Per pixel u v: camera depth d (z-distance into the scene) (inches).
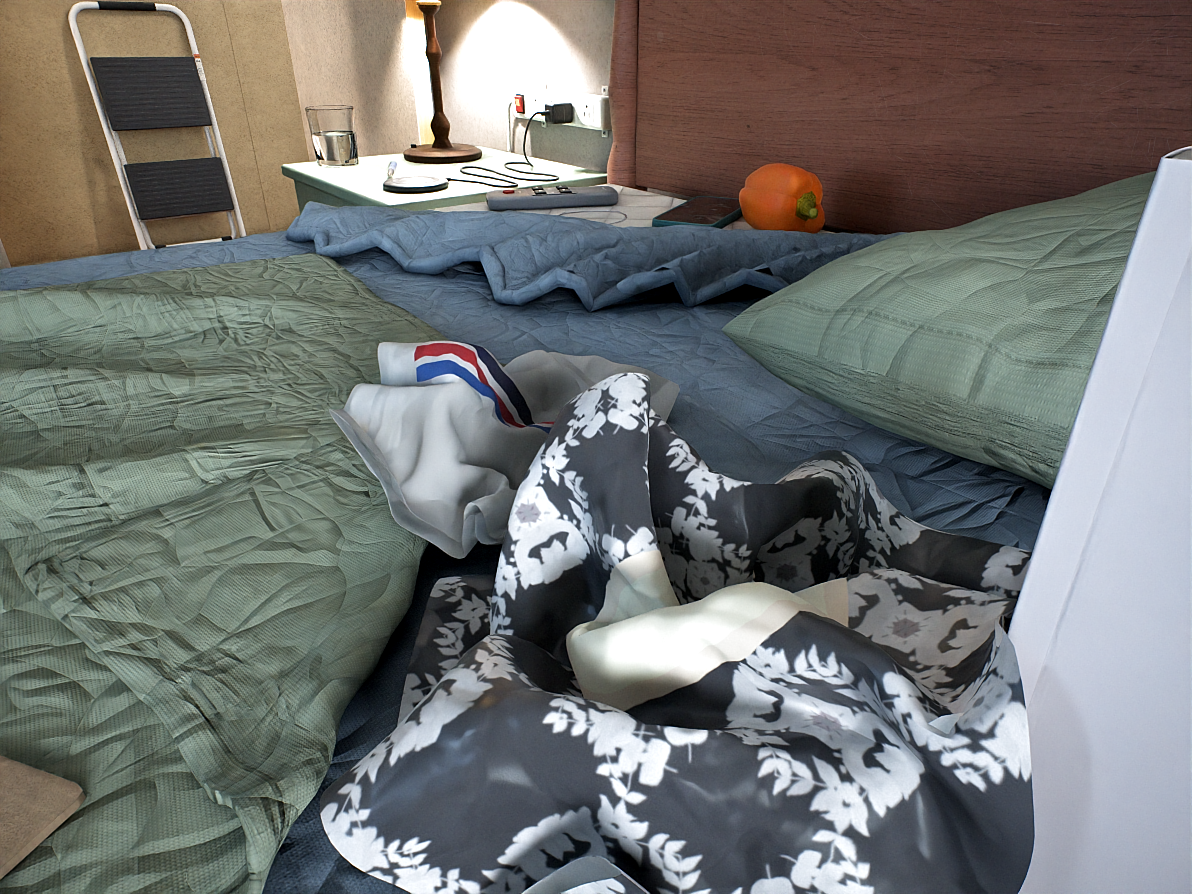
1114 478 5.81
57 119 114.88
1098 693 6.40
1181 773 6.08
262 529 14.05
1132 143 27.50
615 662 8.79
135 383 19.14
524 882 8.27
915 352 14.07
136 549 13.55
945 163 32.67
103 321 22.85
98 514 14.66
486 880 8.27
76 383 18.79
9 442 17.22
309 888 8.69
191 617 12.02
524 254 26.80
